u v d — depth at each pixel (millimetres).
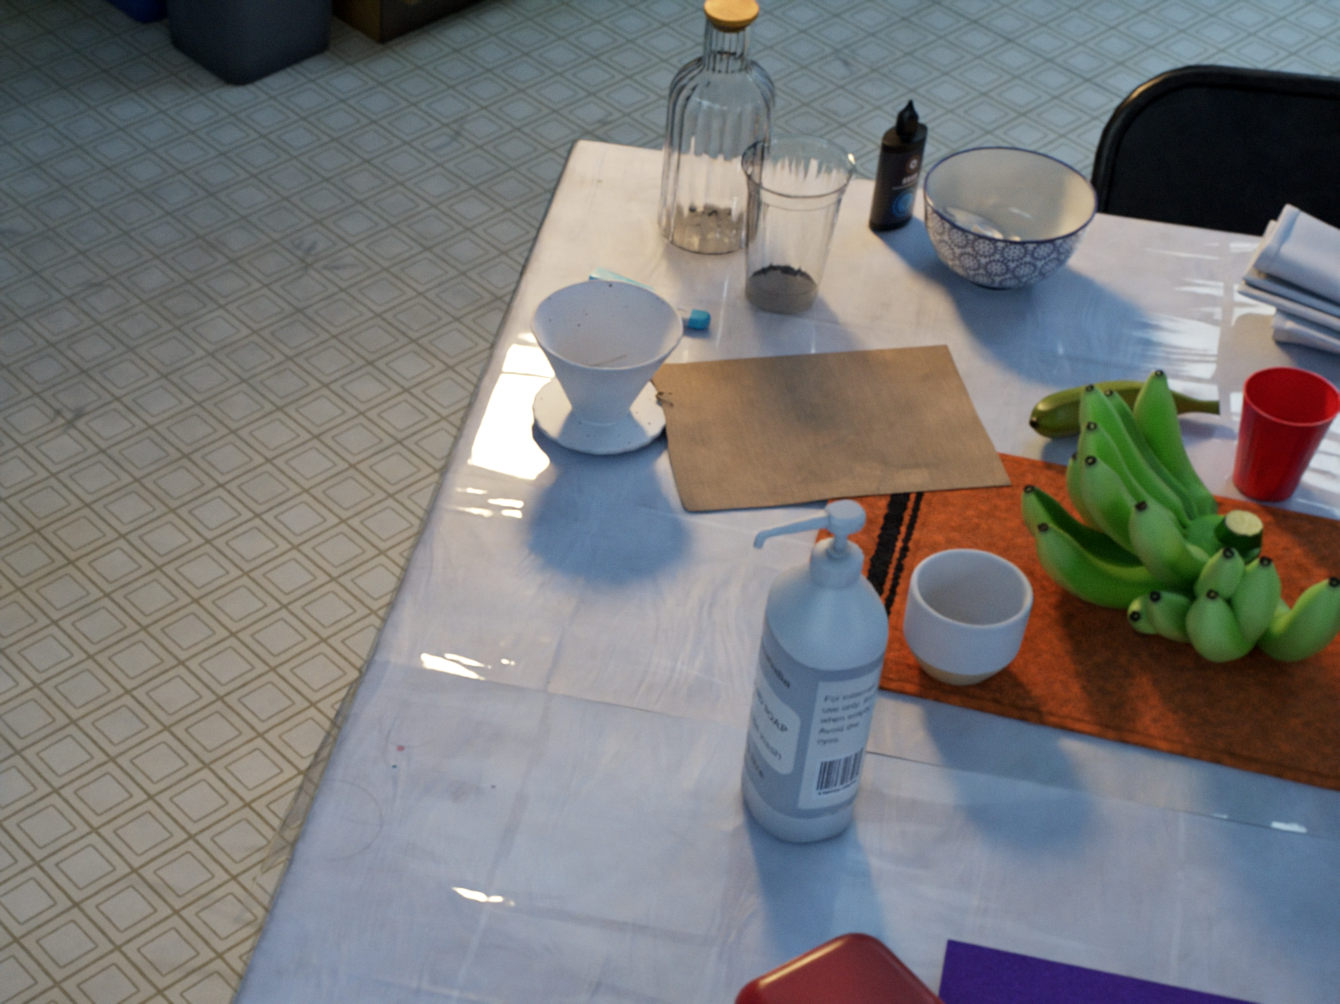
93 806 2769
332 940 1678
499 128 3752
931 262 2231
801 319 2172
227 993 2579
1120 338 2148
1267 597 1740
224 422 3253
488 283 3469
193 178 3663
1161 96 2390
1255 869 1716
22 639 2963
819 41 3924
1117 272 2218
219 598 3011
